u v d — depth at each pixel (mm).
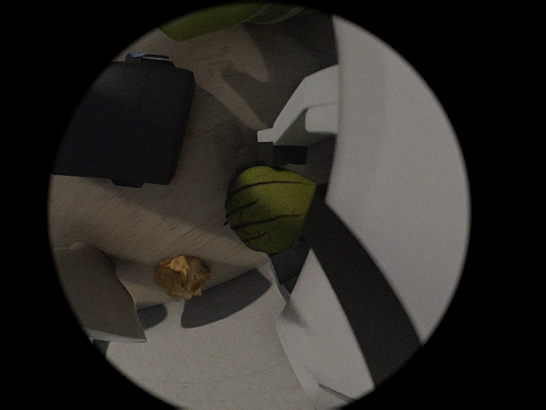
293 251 77
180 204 65
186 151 50
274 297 127
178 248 83
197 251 94
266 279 146
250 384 55
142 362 56
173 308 127
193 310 125
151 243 70
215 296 138
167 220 67
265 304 122
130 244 61
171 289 76
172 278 76
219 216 82
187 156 52
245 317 114
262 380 58
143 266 77
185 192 62
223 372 66
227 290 143
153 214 60
